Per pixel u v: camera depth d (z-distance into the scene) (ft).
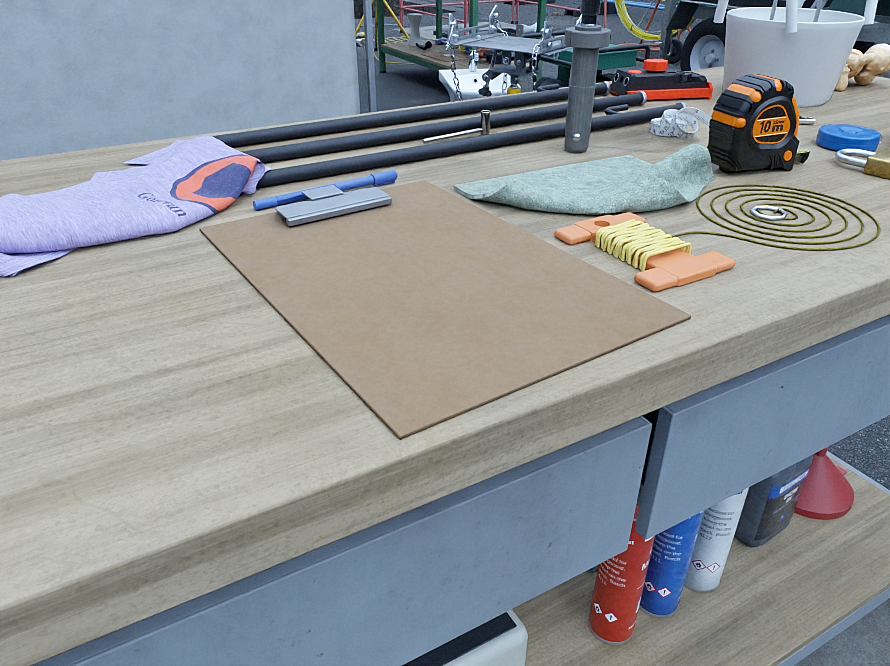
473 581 1.576
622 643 3.274
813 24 2.964
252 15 10.226
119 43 9.554
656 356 1.395
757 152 2.308
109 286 1.647
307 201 2.025
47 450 1.145
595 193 2.084
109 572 0.948
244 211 2.063
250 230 1.915
